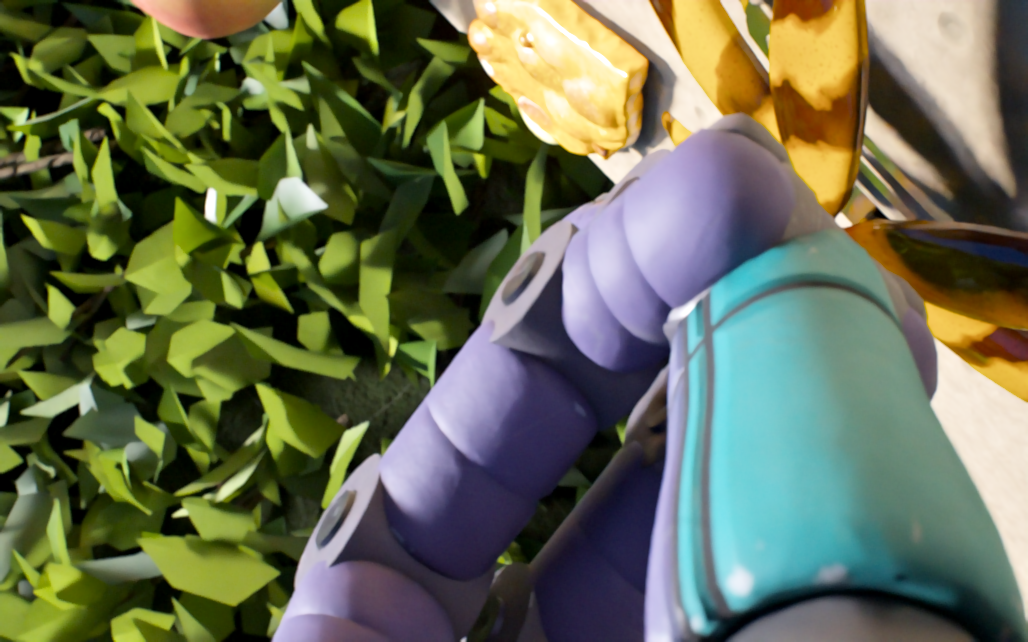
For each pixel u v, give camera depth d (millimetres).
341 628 55
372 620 56
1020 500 165
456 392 60
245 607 542
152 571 484
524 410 58
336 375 443
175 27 253
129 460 516
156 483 608
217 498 475
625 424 454
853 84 84
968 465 176
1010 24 86
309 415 484
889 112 116
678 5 110
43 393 559
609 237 54
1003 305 86
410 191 507
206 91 562
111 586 520
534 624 64
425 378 598
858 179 136
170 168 537
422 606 58
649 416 67
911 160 119
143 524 578
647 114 194
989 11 87
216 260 508
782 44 89
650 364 59
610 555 64
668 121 141
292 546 493
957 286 90
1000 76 93
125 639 428
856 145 90
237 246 559
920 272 93
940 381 160
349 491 64
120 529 564
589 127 202
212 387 491
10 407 578
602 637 64
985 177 107
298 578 64
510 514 61
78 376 612
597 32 171
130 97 517
